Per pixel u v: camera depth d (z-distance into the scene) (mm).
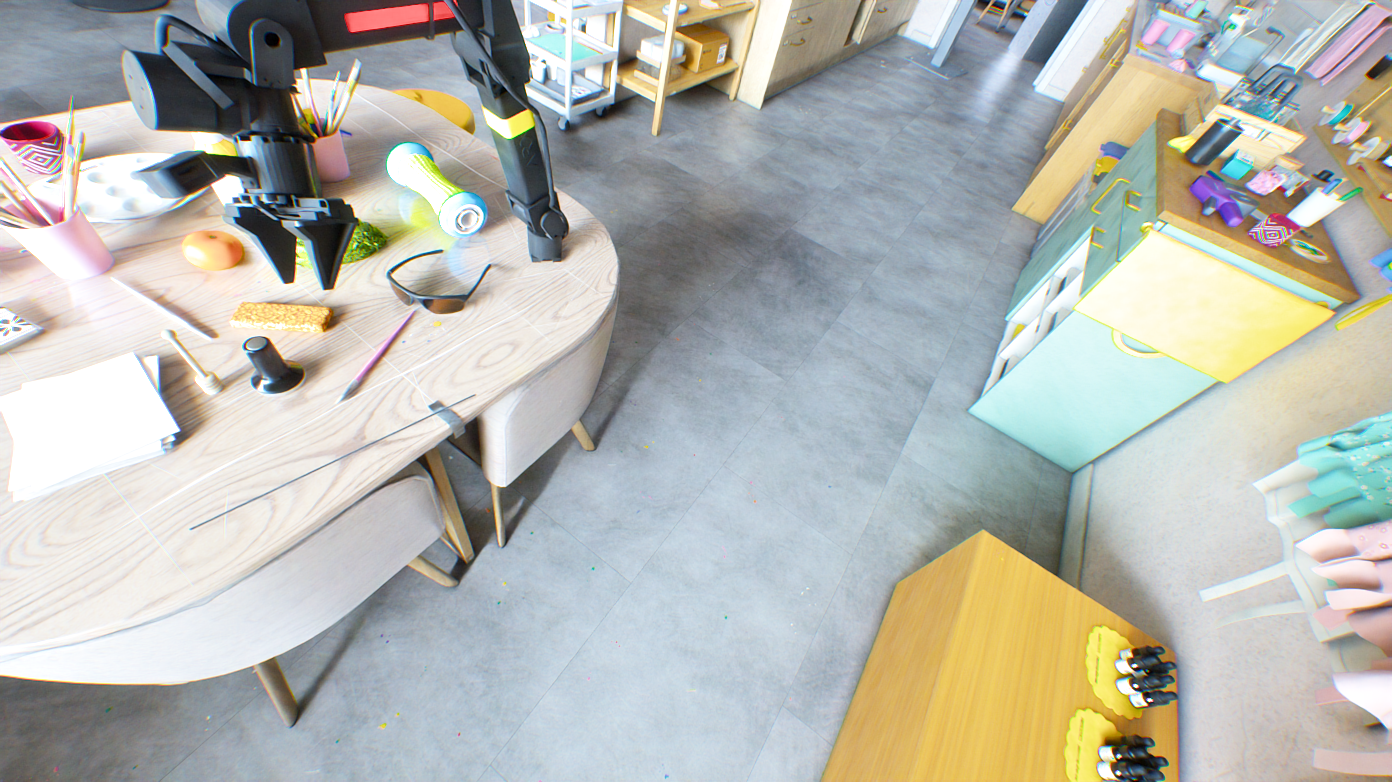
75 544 538
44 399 610
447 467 1449
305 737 1033
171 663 625
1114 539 1494
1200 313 1362
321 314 767
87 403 617
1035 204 3149
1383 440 858
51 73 2231
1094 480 1769
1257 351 1339
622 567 1368
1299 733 820
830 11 3528
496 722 1108
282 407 678
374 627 1174
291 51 476
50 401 610
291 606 676
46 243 688
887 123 3763
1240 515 1162
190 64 443
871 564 1513
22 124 841
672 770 1114
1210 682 995
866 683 1247
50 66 2261
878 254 2602
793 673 1284
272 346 654
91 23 2544
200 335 718
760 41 3212
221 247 777
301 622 730
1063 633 1059
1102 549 1515
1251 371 1406
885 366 2076
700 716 1188
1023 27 5784
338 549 675
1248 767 854
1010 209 3241
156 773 961
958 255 2752
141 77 430
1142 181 1688
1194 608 1124
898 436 1851
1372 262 1130
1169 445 1527
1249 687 927
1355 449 878
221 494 596
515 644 1207
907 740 930
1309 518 941
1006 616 1059
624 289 2065
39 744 956
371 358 743
